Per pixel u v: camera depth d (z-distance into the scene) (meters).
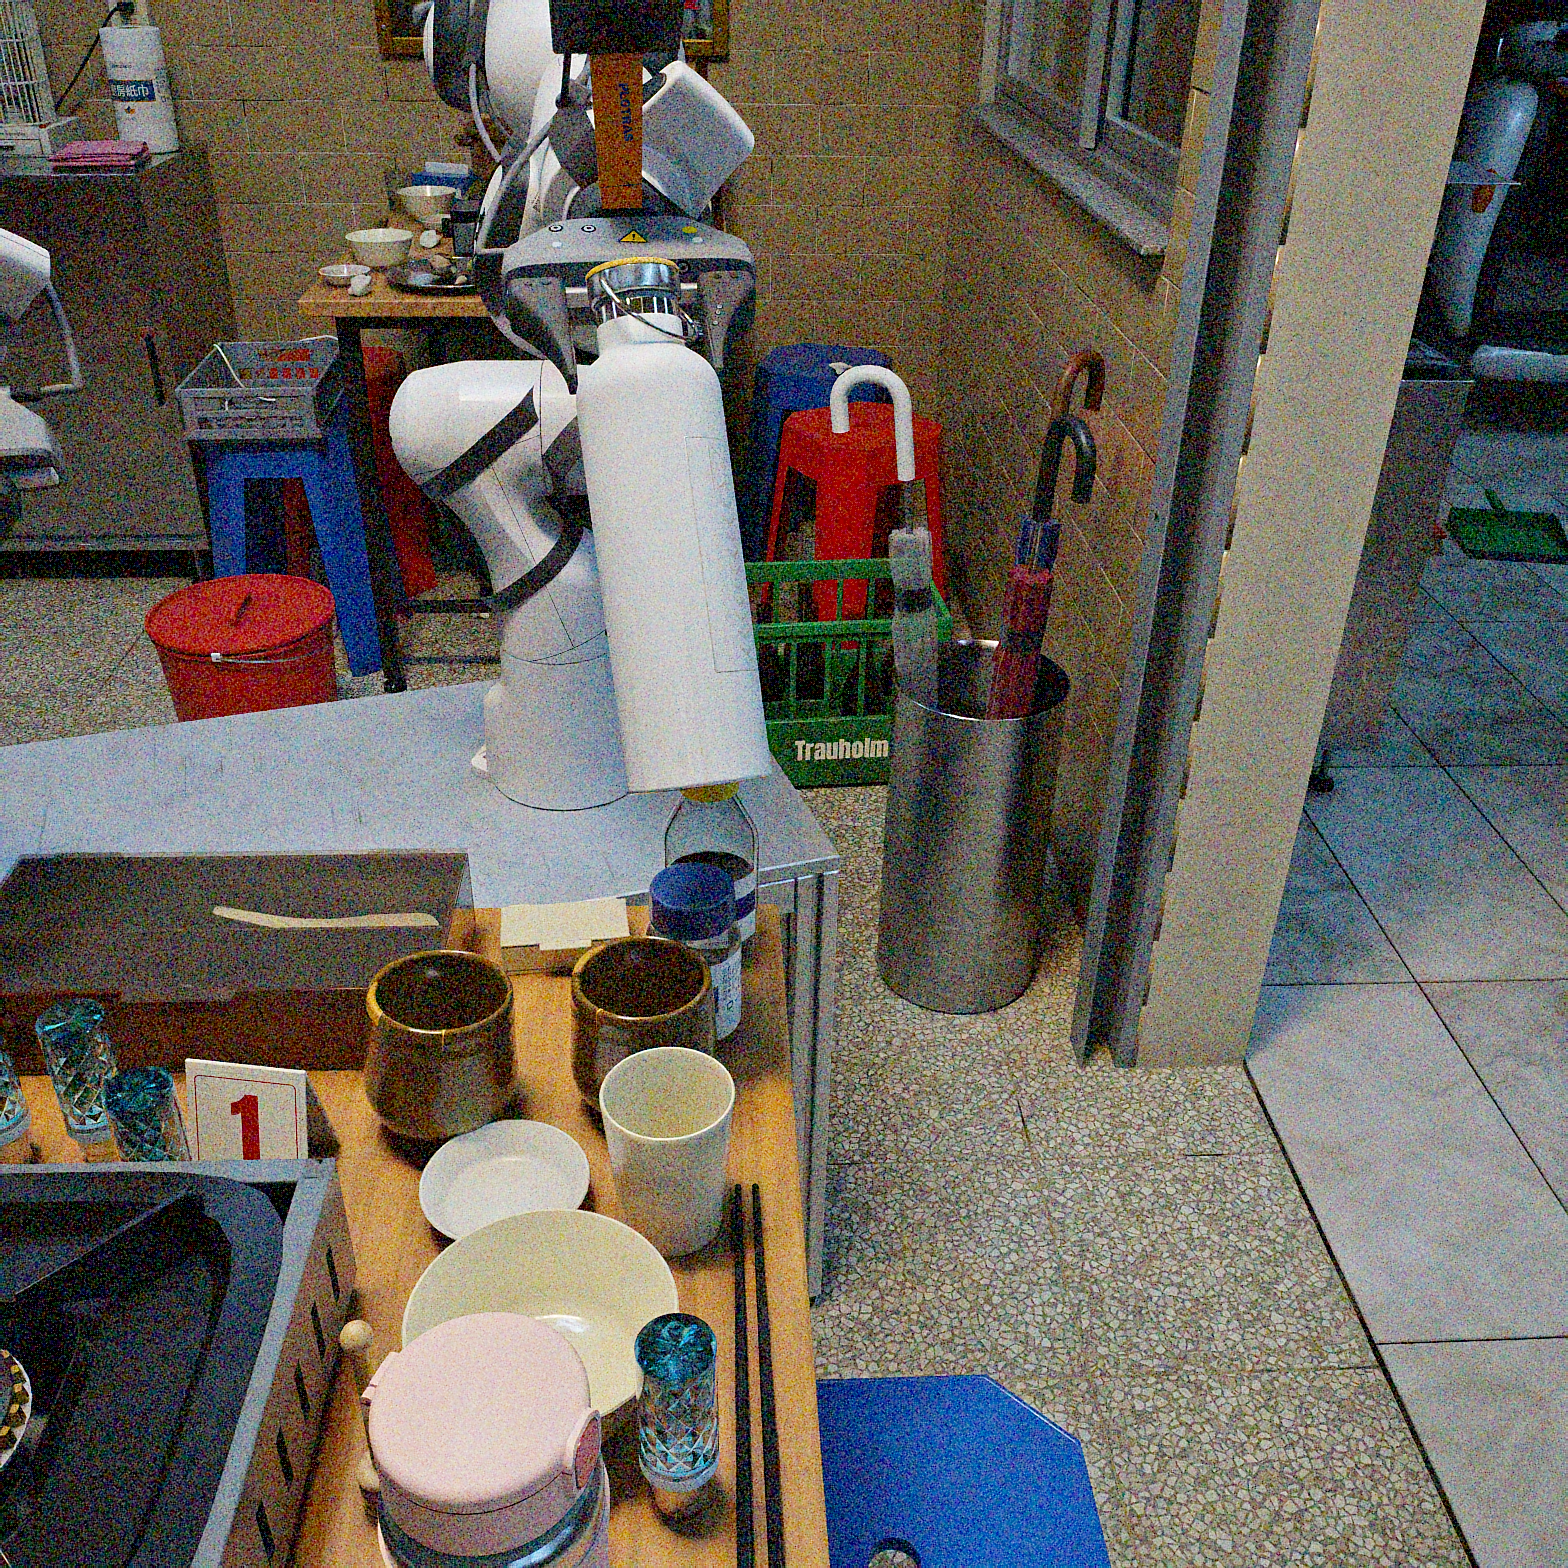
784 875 1.281
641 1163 0.679
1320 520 1.544
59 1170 0.646
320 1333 0.629
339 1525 0.597
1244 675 1.635
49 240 2.817
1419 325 4.092
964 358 3.098
